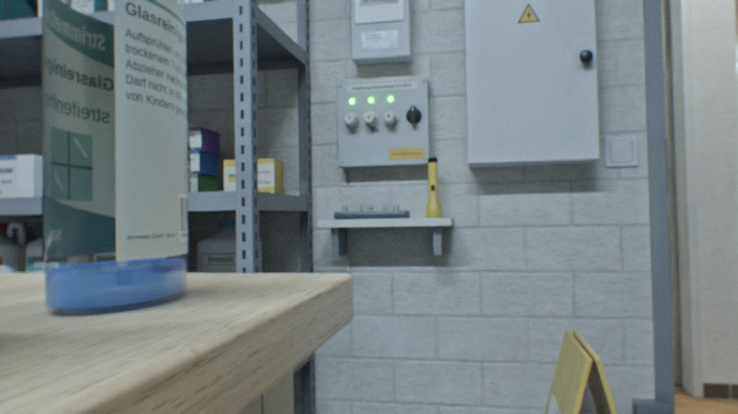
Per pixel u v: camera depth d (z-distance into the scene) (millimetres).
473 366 1586
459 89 1610
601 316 1526
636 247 1514
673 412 1479
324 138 1681
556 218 1553
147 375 139
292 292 280
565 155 1450
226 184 1535
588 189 1539
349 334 1655
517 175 1575
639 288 1510
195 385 161
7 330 194
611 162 1524
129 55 232
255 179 1245
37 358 153
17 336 183
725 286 2671
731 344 2661
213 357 172
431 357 1608
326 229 1675
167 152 251
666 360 1485
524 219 1569
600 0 1544
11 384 129
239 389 190
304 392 1655
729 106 2685
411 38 1601
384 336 1635
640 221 1513
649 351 1502
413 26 1638
